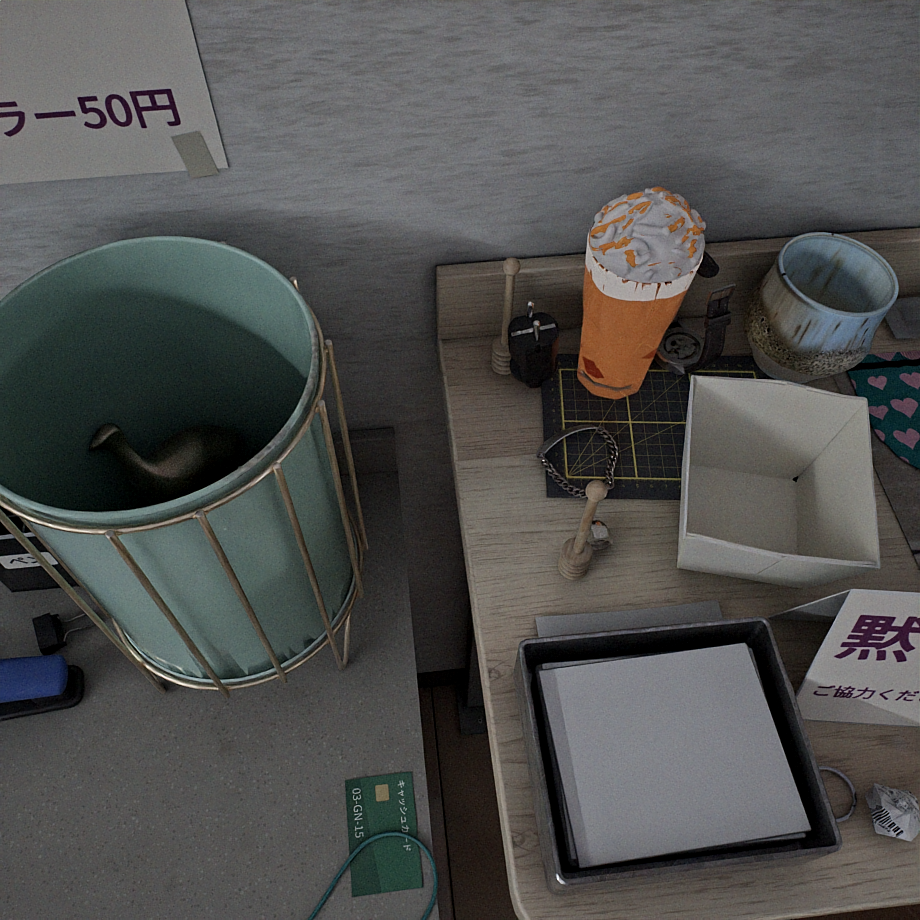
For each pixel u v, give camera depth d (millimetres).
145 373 630
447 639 1309
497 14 477
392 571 789
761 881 470
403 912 639
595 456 617
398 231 603
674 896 466
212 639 586
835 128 569
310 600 618
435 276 644
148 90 491
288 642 639
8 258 585
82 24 455
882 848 478
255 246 601
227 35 470
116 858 658
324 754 701
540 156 562
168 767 695
